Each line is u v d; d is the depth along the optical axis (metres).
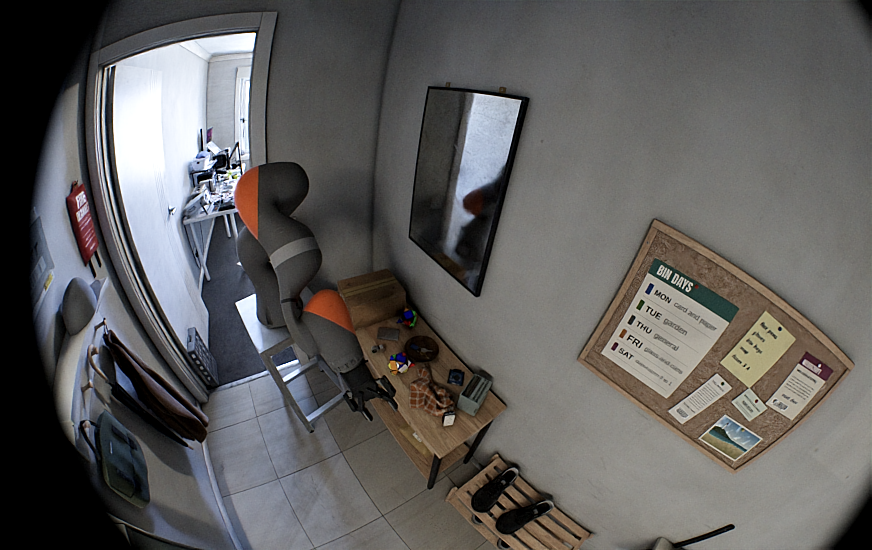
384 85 1.109
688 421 0.451
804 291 0.255
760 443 0.298
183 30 0.304
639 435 0.566
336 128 1.077
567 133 0.566
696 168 0.388
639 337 0.530
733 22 0.224
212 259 2.106
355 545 0.725
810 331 0.235
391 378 0.935
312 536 0.676
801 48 0.137
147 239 0.676
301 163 1.039
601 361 0.616
